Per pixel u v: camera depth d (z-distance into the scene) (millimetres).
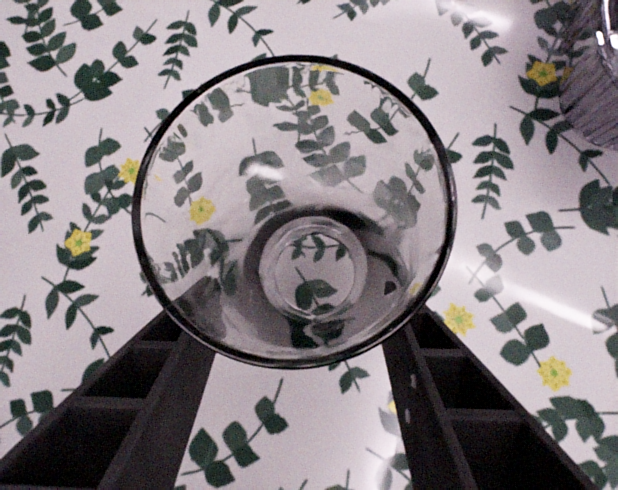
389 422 190
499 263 199
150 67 238
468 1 228
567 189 203
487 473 65
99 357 207
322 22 234
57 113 237
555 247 198
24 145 235
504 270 198
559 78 215
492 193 206
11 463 53
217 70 233
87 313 212
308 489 187
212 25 240
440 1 230
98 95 237
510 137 211
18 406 206
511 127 212
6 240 224
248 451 192
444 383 78
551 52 218
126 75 238
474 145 212
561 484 53
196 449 195
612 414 182
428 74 222
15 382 208
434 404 63
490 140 212
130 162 227
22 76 244
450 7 229
